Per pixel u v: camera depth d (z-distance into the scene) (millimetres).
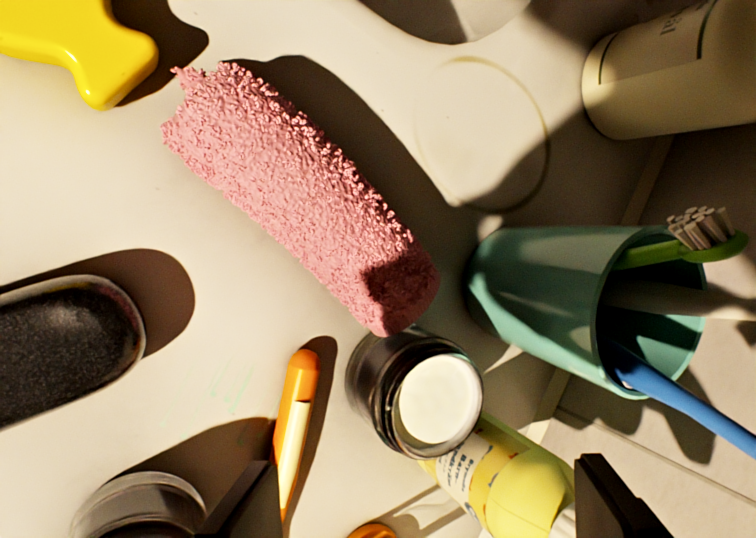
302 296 256
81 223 211
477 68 285
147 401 230
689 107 263
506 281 258
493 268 271
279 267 249
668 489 252
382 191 268
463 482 242
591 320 204
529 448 234
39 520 216
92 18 185
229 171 198
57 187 206
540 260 241
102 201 214
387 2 387
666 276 249
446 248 289
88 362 192
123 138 214
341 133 255
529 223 312
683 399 194
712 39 239
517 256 258
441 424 244
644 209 346
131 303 204
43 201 204
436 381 240
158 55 204
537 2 299
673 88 263
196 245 232
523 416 327
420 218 279
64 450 217
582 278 212
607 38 310
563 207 323
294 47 241
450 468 253
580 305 209
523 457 228
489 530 229
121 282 220
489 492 226
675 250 182
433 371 239
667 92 267
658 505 252
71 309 188
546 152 311
